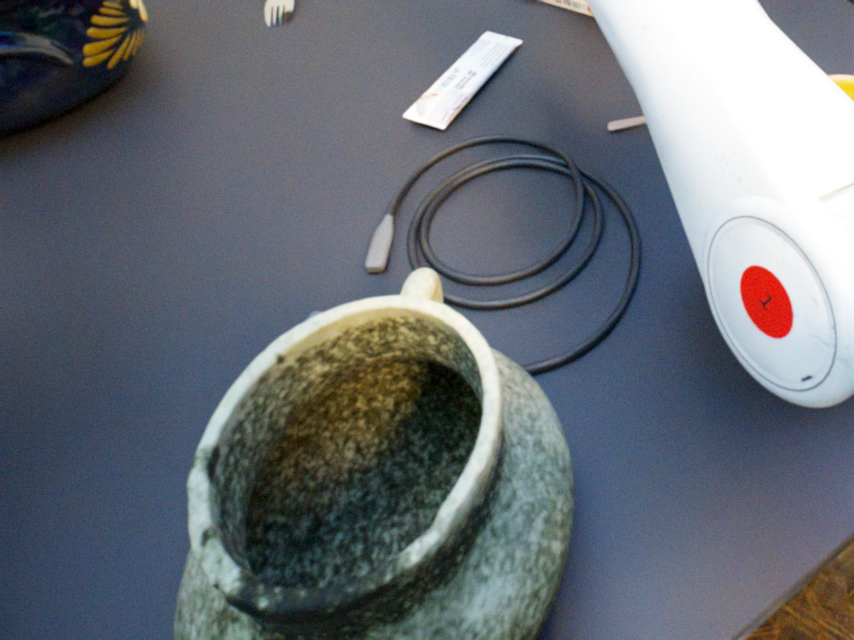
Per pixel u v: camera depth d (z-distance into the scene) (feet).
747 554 1.306
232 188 1.920
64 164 1.965
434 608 0.901
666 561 1.291
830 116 1.016
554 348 1.597
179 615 0.955
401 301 1.048
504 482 1.003
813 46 2.568
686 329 1.649
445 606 0.908
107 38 2.030
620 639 1.205
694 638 1.211
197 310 1.637
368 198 1.912
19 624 1.216
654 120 1.109
